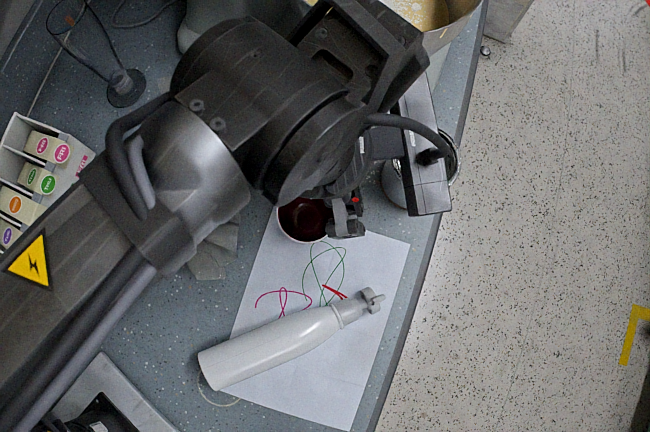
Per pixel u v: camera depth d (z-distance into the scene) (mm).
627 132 1553
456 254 1461
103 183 151
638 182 1518
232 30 175
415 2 497
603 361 1401
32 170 477
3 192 462
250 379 515
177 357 518
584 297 1441
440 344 1412
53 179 461
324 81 176
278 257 539
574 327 1423
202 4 503
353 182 317
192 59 177
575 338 1416
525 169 1514
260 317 527
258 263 538
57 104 571
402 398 1381
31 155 507
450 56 589
